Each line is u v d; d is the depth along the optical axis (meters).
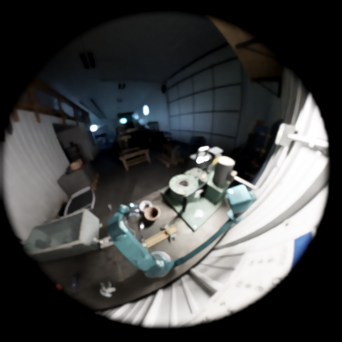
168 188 0.840
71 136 3.411
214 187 0.573
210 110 3.272
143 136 2.955
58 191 1.326
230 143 3.122
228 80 1.843
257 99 1.452
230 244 0.239
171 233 0.443
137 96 7.422
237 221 0.221
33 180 0.648
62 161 1.803
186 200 0.494
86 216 0.408
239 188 0.204
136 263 0.162
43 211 0.689
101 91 4.218
